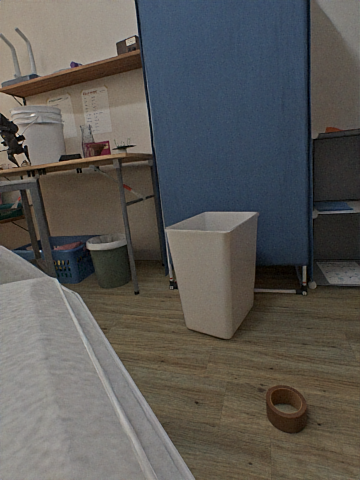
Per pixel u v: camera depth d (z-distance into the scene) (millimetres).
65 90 1865
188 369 859
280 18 1005
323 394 715
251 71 1082
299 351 885
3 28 1894
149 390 791
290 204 1160
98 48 1720
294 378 778
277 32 1019
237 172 1195
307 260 1200
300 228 1173
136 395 339
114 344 1028
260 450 593
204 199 1271
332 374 777
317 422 641
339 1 1295
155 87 1215
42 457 176
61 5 1724
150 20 1150
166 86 1198
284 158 1122
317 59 1380
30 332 329
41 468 169
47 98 1923
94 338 472
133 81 1703
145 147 1788
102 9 1651
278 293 1286
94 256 1507
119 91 1748
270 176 1155
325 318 1048
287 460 567
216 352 925
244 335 1000
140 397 334
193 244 920
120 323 1171
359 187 1431
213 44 1097
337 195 1474
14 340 315
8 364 273
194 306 1005
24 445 186
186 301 1020
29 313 378
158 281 1579
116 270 1523
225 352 920
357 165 1409
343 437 601
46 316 381
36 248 1573
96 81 1779
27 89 1819
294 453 579
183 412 707
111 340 1055
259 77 1077
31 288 471
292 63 1029
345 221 1494
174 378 828
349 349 868
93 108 1833
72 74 1647
